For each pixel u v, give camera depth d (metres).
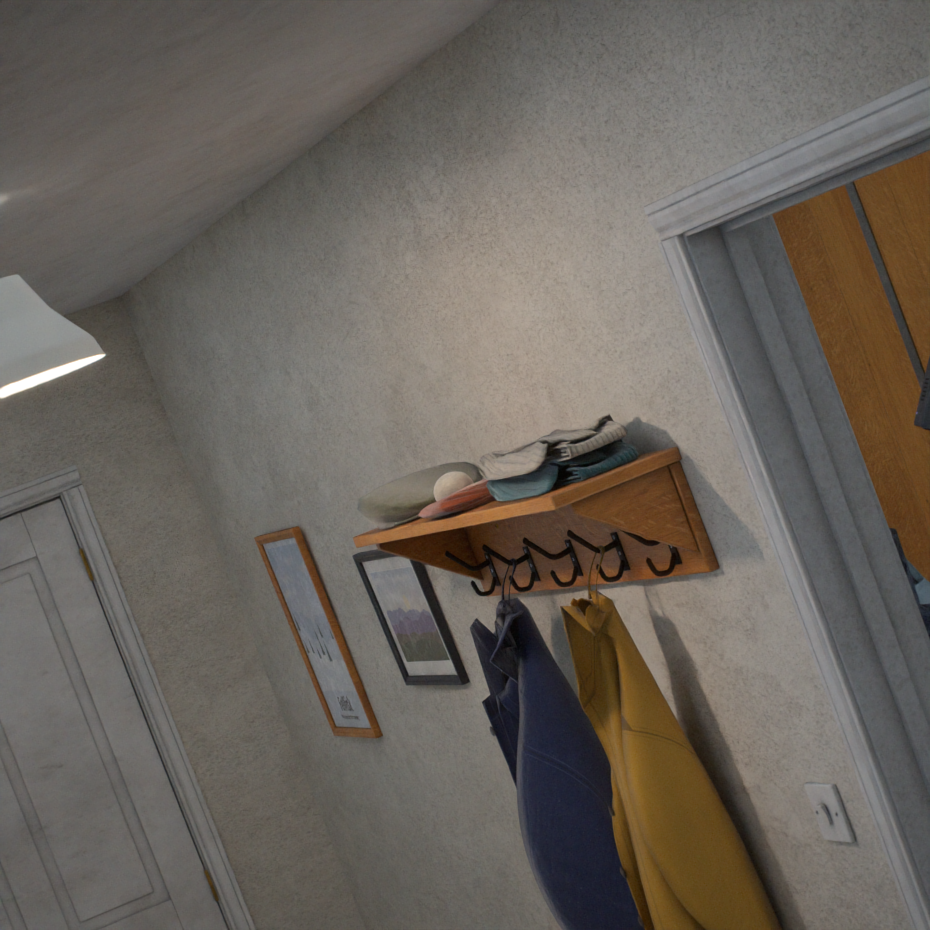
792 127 2.936
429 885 5.573
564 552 4.005
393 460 4.727
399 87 4.020
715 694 3.745
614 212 3.463
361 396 4.763
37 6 2.404
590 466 3.564
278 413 5.312
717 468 3.460
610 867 4.094
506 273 3.896
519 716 4.168
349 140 4.319
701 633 3.712
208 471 6.032
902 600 3.350
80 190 3.902
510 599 4.187
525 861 4.878
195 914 6.136
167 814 6.134
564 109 3.489
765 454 3.311
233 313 5.350
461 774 5.053
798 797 3.605
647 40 3.188
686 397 3.468
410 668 5.078
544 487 3.595
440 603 4.780
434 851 5.436
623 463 3.574
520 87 3.596
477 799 5.016
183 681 6.171
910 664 3.347
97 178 3.837
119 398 6.175
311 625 5.635
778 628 3.465
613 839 4.093
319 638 5.616
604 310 3.612
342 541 5.222
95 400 6.157
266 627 6.065
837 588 3.322
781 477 3.309
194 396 5.898
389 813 5.658
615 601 3.974
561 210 3.622
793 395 3.310
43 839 6.046
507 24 3.557
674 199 3.249
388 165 4.192
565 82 3.454
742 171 3.057
